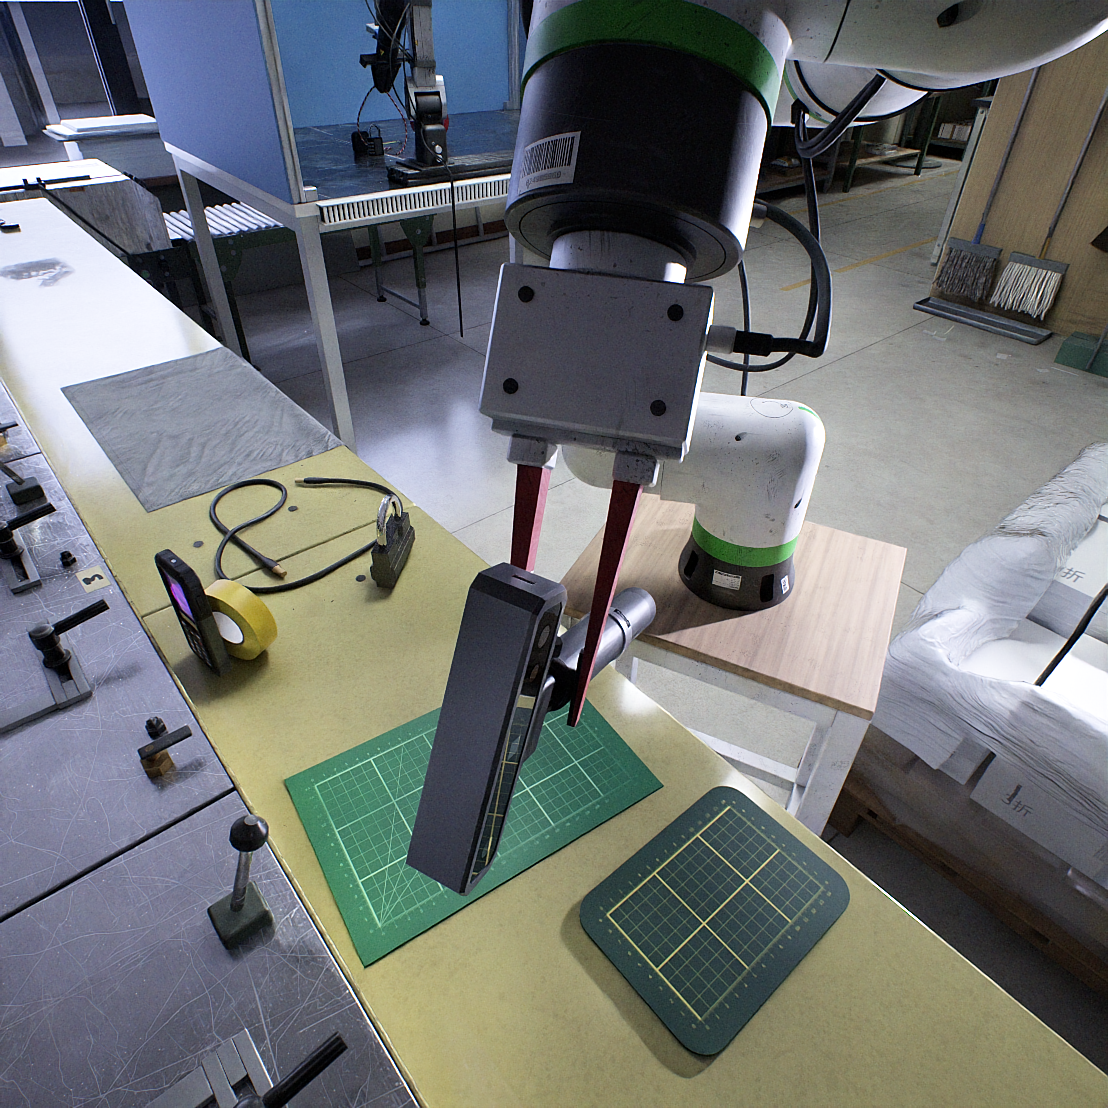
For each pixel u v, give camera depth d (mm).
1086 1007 1214
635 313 281
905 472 2533
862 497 2405
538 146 272
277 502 959
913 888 1369
